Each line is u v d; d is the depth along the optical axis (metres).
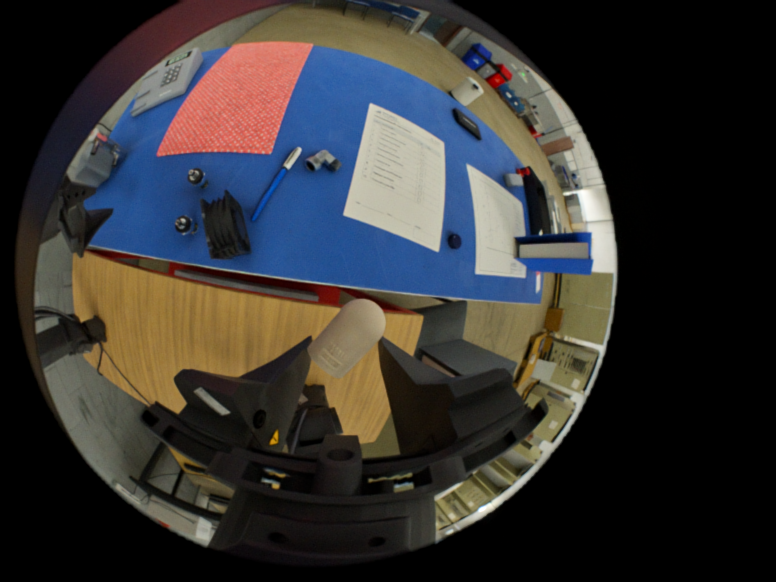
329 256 0.302
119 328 0.241
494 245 0.362
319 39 0.968
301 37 0.941
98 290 0.228
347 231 0.305
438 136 0.329
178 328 0.264
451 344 0.624
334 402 0.305
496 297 0.370
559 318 1.292
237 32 0.717
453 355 0.523
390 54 1.081
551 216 0.912
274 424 0.062
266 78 0.267
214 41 0.596
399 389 0.070
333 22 0.962
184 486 0.700
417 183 0.320
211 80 0.248
